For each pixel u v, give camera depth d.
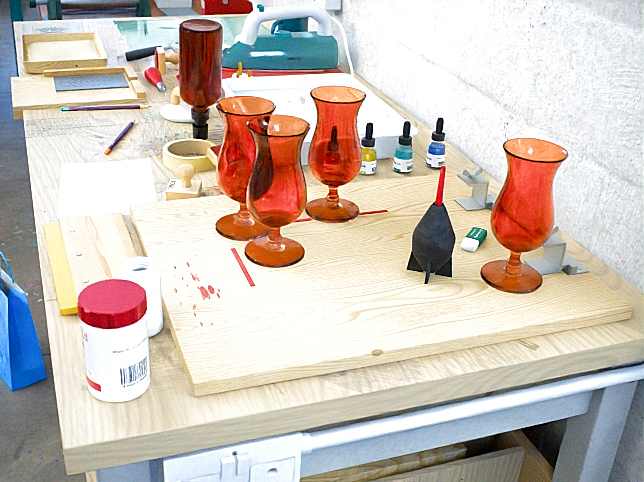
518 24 1.297
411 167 1.399
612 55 1.098
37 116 1.557
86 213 1.203
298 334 0.924
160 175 1.341
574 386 1.003
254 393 0.857
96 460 0.788
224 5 2.485
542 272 1.079
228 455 0.852
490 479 1.275
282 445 0.871
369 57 1.862
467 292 1.027
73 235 1.096
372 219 1.196
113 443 0.785
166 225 1.142
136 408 0.825
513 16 1.309
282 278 1.032
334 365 0.890
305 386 0.872
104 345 0.795
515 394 0.978
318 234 1.144
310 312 0.966
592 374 1.022
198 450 0.842
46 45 1.952
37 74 1.792
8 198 3.228
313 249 1.104
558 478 1.184
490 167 1.430
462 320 0.969
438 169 1.427
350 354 0.896
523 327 0.965
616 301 1.027
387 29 1.755
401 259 1.093
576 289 1.049
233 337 0.912
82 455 0.779
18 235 2.962
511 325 0.965
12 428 2.058
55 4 2.636
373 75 1.854
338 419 0.874
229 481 0.869
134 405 0.829
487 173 1.424
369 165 1.371
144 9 2.742
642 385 1.124
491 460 1.253
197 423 0.811
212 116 1.606
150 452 0.806
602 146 1.142
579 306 1.012
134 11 2.931
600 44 1.117
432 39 1.570
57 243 1.088
